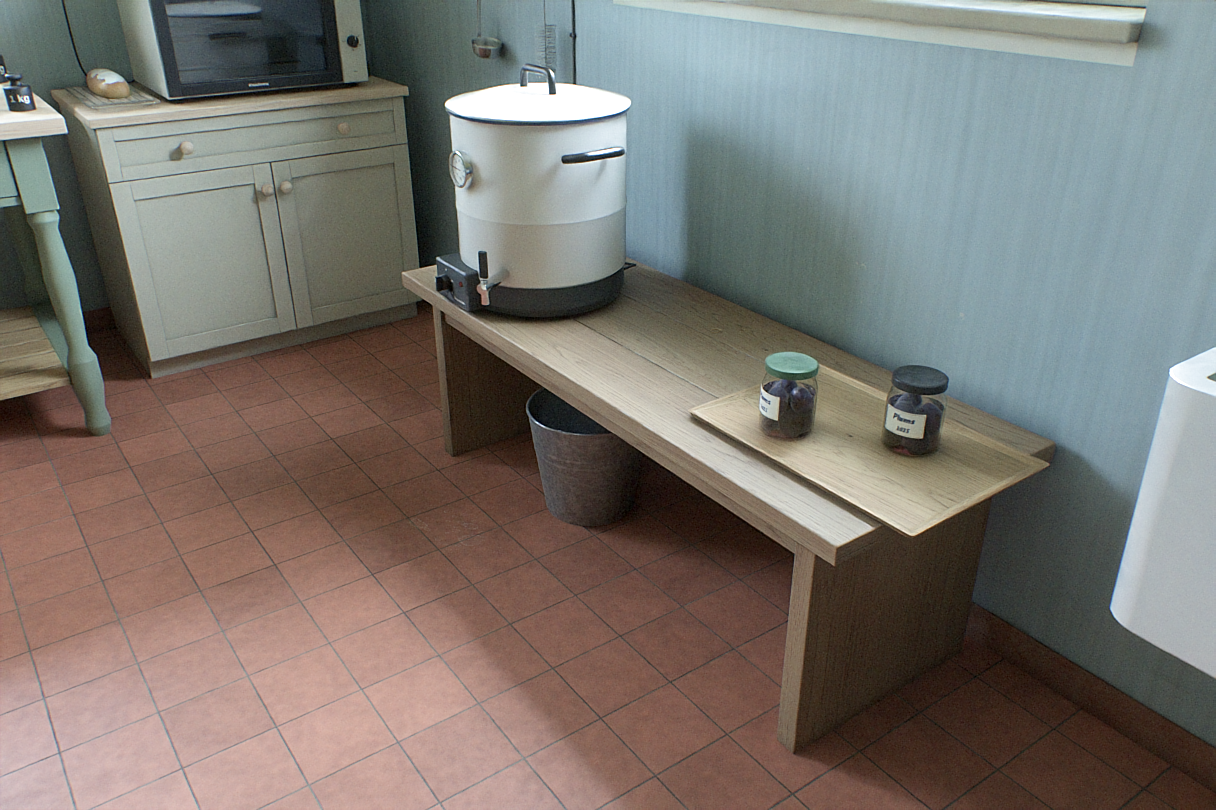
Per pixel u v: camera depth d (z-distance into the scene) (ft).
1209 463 2.775
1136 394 4.829
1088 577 5.318
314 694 5.678
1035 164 4.938
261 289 9.583
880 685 5.544
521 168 6.166
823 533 4.437
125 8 9.051
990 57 4.984
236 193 9.116
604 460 6.847
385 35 10.611
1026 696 5.648
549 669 5.848
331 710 5.565
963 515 5.373
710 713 5.529
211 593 6.511
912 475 4.831
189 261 9.100
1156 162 4.469
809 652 4.976
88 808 4.988
